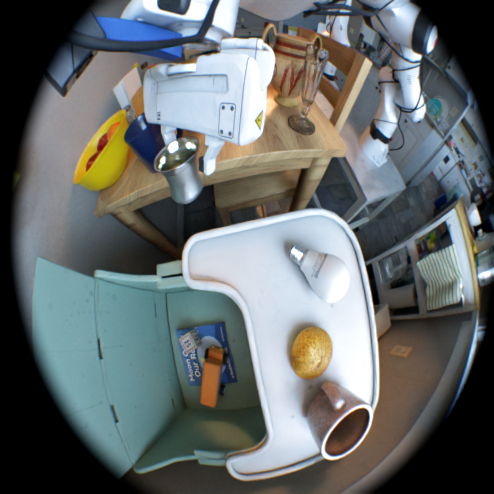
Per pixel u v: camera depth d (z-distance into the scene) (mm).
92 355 85
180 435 144
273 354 188
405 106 245
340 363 175
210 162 167
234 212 1080
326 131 322
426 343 207
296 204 570
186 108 124
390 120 345
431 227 316
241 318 362
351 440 71
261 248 244
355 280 224
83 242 199
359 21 939
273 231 254
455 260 160
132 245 443
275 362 184
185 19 50
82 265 185
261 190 603
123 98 274
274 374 176
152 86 123
